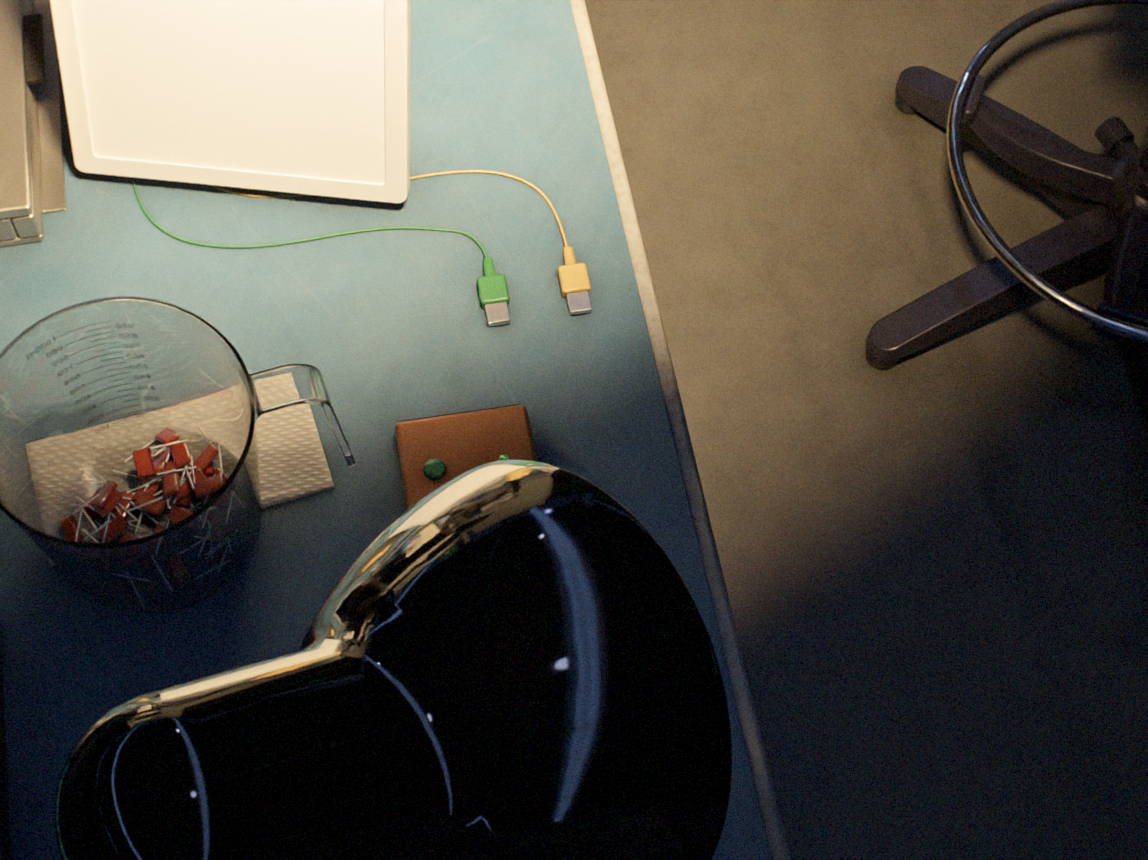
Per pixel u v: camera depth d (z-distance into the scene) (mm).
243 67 945
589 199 1018
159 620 889
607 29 2227
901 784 1788
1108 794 1791
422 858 468
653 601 480
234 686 448
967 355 2025
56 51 1051
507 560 482
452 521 500
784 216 2105
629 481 935
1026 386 2009
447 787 461
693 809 480
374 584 492
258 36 931
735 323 2033
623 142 2146
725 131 2160
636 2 2250
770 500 1931
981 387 2007
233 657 882
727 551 1901
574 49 1068
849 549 1907
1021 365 2022
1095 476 1959
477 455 921
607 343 974
